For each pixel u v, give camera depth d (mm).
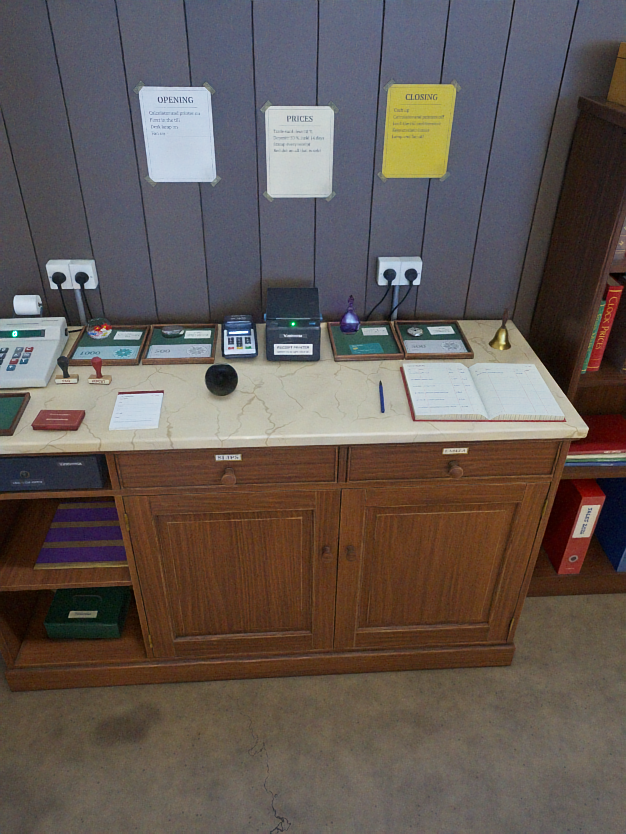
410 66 1565
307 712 1849
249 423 1462
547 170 1726
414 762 1737
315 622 1824
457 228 1797
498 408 1497
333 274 1848
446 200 1752
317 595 1761
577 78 1606
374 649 1910
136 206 1705
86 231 1733
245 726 1812
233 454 1472
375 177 1705
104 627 1889
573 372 1698
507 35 1543
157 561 1647
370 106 1609
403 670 1958
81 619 1886
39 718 1823
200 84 1556
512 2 1506
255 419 1476
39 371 1572
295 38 1517
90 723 1813
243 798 1655
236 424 1458
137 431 1430
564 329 1742
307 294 1752
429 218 1776
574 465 1927
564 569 2147
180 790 1669
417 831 1599
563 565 2135
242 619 1801
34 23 1466
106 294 1835
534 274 1890
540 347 1900
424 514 1625
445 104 1616
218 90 1566
